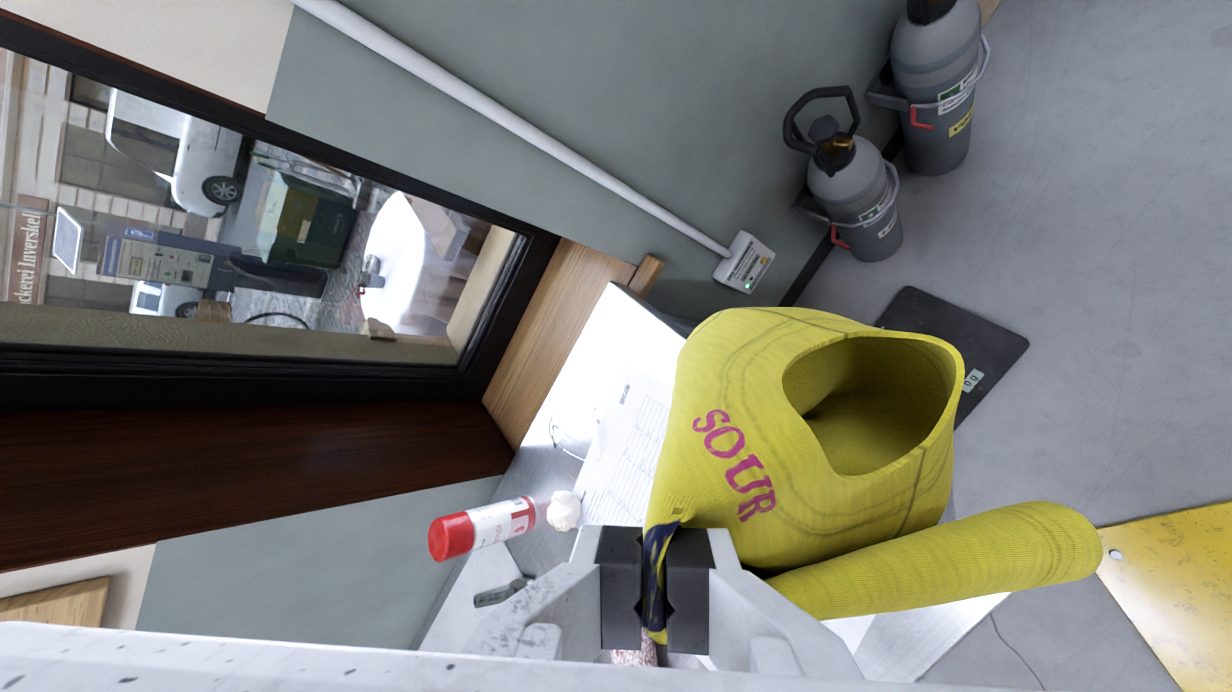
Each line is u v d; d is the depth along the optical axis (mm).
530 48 427
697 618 78
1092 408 909
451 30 376
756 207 878
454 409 921
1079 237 955
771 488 99
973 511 1012
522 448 792
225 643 51
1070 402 932
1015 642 939
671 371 600
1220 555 774
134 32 269
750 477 97
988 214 1064
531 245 845
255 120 491
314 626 707
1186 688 780
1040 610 921
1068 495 916
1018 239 1022
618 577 79
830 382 218
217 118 471
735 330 172
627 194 597
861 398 233
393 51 343
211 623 566
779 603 67
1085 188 958
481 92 420
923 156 1058
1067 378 939
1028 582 128
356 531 647
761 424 107
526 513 726
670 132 610
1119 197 922
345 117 362
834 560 122
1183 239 857
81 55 392
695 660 524
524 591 70
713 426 108
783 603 67
